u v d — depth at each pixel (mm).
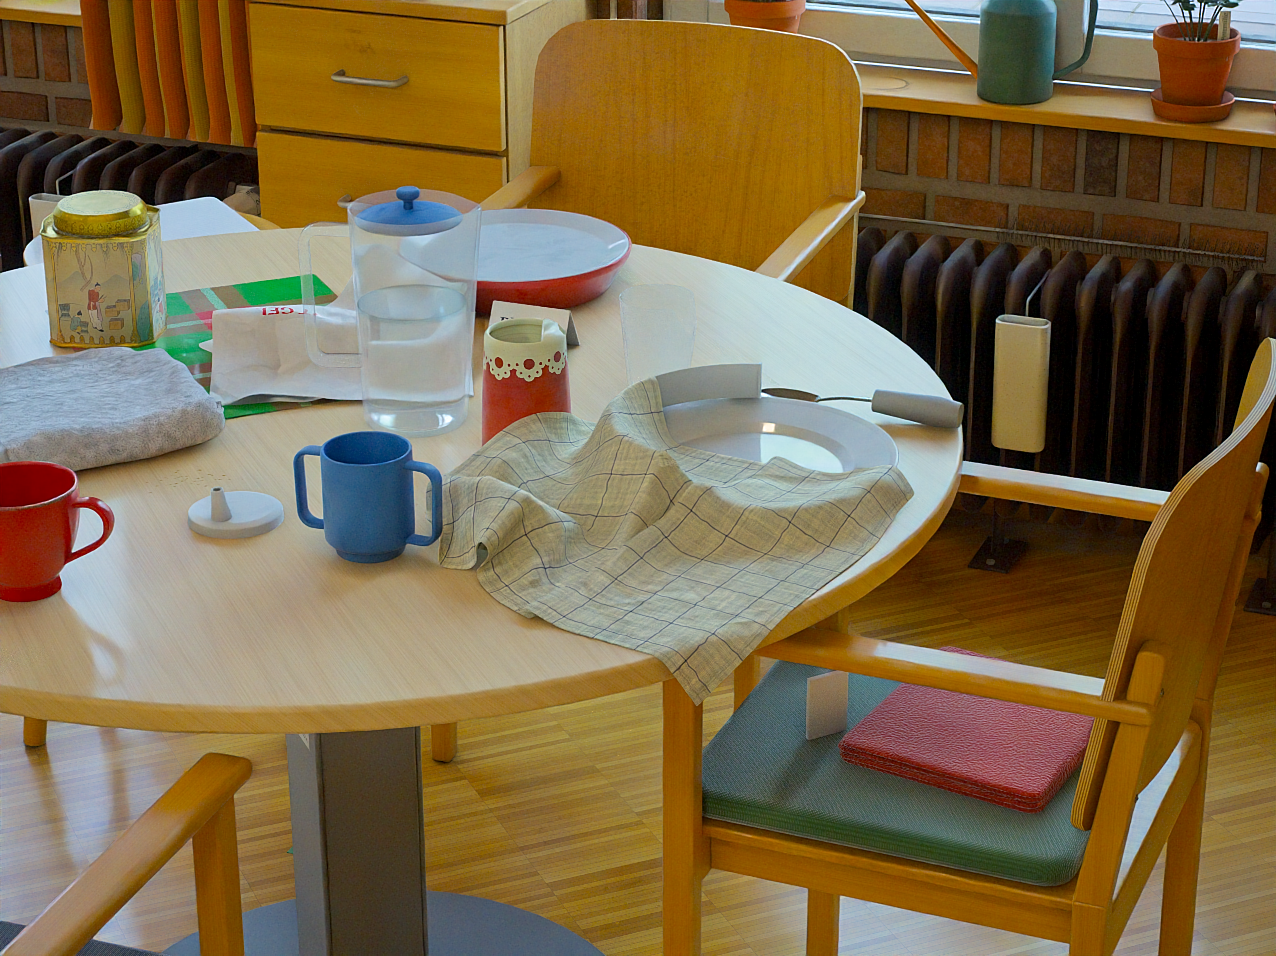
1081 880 2317
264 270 3084
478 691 2159
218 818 2131
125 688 2164
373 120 3991
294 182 4079
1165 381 3871
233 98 4260
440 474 2352
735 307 2968
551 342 2532
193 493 2514
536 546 2350
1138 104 3959
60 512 2272
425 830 3380
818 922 2926
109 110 4377
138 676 2183
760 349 2851
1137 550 4123
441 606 2297
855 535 2409
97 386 2679
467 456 2592
